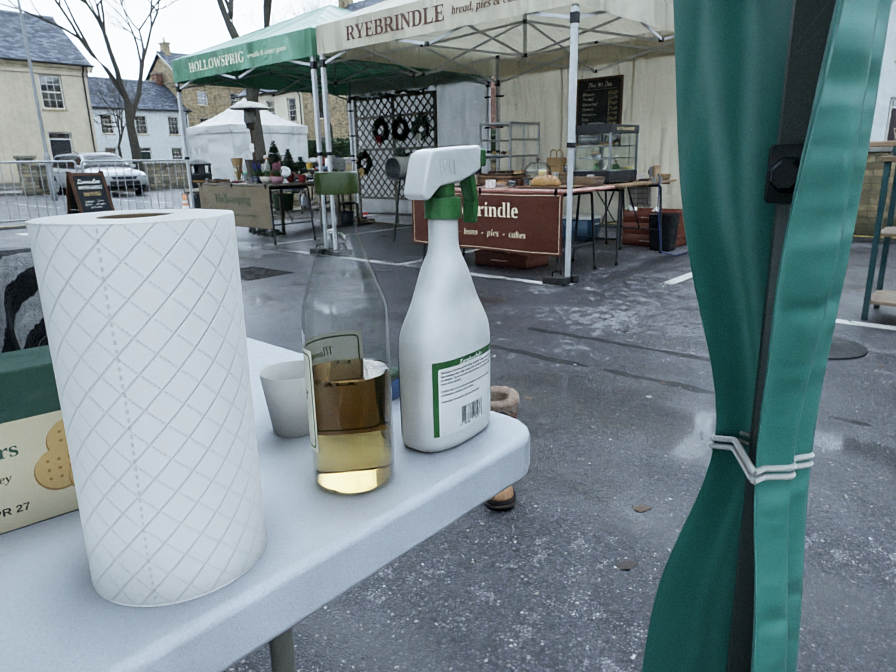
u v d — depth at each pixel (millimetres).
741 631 627
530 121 8492
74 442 374
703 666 717
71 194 9868
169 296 351
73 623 378
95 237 333
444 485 531
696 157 596
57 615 385
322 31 6425
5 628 376
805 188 455
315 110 6767
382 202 10714
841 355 3180
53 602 396
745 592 616
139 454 364
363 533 467
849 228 514
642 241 7160
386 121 10256
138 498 371
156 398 359
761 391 567
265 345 939
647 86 7362
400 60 7378
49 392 473
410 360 560
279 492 520
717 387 602
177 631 370
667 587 707
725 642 692
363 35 6057
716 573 685
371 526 473
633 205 6534
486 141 8222
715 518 663
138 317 346
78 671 342
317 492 519
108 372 351
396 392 713
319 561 438
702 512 656
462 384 581
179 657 368
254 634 405
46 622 379
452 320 565
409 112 9890
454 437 586
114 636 366
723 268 600
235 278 394
